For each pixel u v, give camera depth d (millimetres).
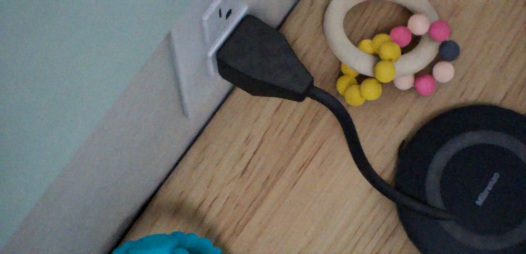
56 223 472
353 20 615
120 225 565
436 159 573
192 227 573
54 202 455
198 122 587
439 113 595
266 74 510
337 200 578
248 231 572
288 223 574
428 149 576
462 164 573
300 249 569
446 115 584
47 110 341
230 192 580
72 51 332
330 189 580
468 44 610
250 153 587
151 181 570
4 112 313
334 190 580
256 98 599
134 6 356
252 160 586
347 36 612
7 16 281
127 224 576
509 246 557
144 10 367
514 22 615
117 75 379
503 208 564
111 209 534
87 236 524
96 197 502
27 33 297
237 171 584
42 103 334
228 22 511
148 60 460
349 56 583
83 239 521
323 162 586
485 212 564
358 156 533
